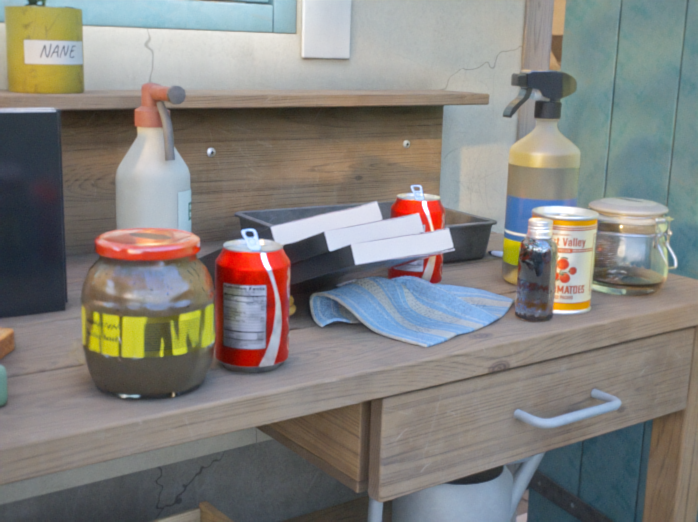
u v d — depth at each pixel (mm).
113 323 755
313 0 1470
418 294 1064
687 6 1463
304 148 1482
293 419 1026
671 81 1499
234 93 1297
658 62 1521
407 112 1586
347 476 954
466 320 1023
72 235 1293
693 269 1484
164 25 1356
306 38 1475
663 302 1140
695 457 1255
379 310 1000
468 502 1259
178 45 1363
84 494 1413
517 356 979
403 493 933
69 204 1283
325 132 1499
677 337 1150
